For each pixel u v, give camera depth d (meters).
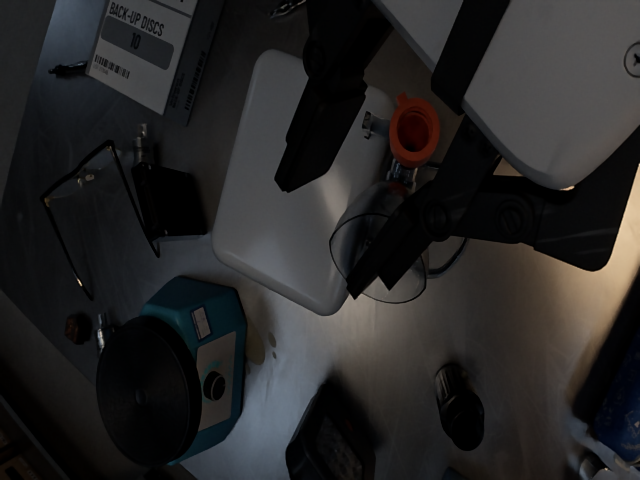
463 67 0.086
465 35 0.083
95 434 1.579
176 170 0.454
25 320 1.660
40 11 1.604
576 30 0.068
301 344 0.456
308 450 0.319
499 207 0.102
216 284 0.479
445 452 0.421
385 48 0.425
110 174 0.512
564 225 0.094
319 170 0.162
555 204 0.094
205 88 0.476
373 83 0.429
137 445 0.367
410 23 0.093
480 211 0.107
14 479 1.301
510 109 0.082
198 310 0.406
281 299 0.460
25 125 0.549
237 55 0.465
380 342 0.435
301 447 0.322
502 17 0.076
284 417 0.463
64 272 0.536
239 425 0.477
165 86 0.428
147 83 0.433
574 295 0.386
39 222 0.545
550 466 0.394
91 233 0.522
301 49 0.447
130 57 0.438
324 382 0.450
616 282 0.376
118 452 1.553
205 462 0.489
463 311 0.413
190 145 0.483
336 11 0.113
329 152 0.157
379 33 0.129
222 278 0.477
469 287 0.411
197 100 0.479
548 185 0.085
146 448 0.365
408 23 0.093
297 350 0.457
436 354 0.421
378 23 0.128
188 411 0.351
